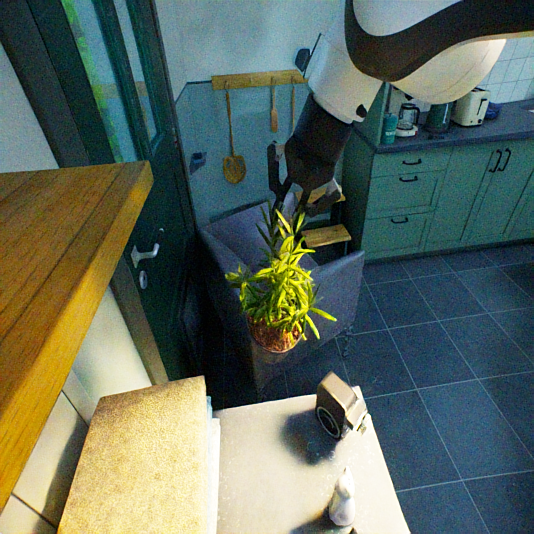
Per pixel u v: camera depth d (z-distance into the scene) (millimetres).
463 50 228
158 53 1375
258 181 2534
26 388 147
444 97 286
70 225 254
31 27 538
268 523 527
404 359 1830
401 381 1725
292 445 618
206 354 1922
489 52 255
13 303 187
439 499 1318
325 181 420
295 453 607
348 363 1829
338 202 2457
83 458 462
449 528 1250
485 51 250
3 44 467
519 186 2219
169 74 1562
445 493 1333
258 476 580
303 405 680
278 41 2024
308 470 584
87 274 207
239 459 603
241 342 1341
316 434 632
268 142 2373
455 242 2413
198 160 1922
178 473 438
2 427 133
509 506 1301
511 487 1348
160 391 540
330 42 328
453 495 1328
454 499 1318
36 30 549
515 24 170
